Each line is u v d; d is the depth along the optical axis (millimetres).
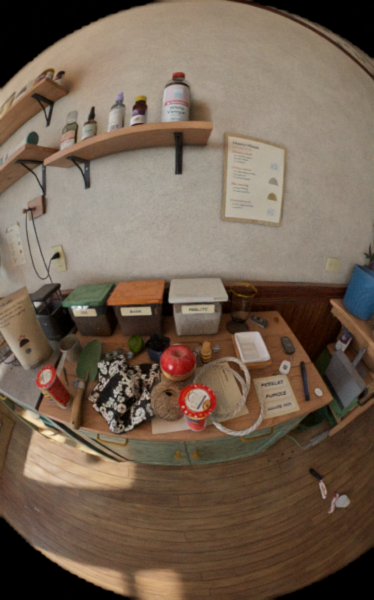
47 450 535
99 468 604
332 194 495
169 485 616
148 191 465
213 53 159
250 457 775
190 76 237
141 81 222
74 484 430
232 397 389
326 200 511
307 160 427
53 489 308
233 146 403
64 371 385
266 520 385
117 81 195
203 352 460
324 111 278
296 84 222
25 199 339
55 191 379
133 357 483
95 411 315
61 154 232
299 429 841
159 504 499
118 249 550
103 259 558
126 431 290
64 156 245
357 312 569
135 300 471
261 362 439
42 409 261
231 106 323
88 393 353
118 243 539
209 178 466
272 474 651
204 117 346
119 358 453
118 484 552
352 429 740
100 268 573
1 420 433
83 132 231
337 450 651
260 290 670
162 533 328
